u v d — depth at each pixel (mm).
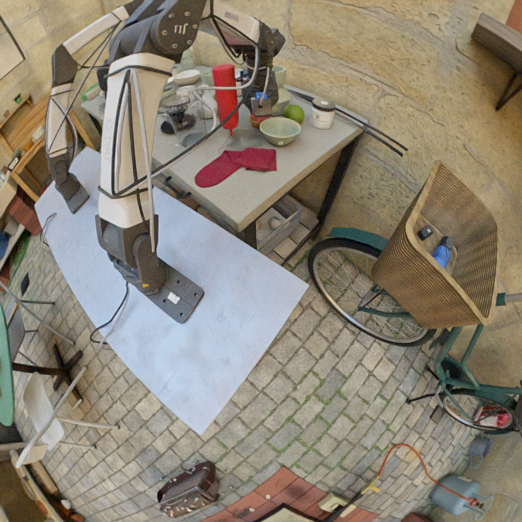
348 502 674
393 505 650
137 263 251
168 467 858
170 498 628
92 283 357
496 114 182
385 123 553
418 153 539
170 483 809
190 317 335
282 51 555
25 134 865
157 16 79
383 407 982
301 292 349
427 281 332
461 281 412
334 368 1087
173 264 370
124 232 214
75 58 718
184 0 73
